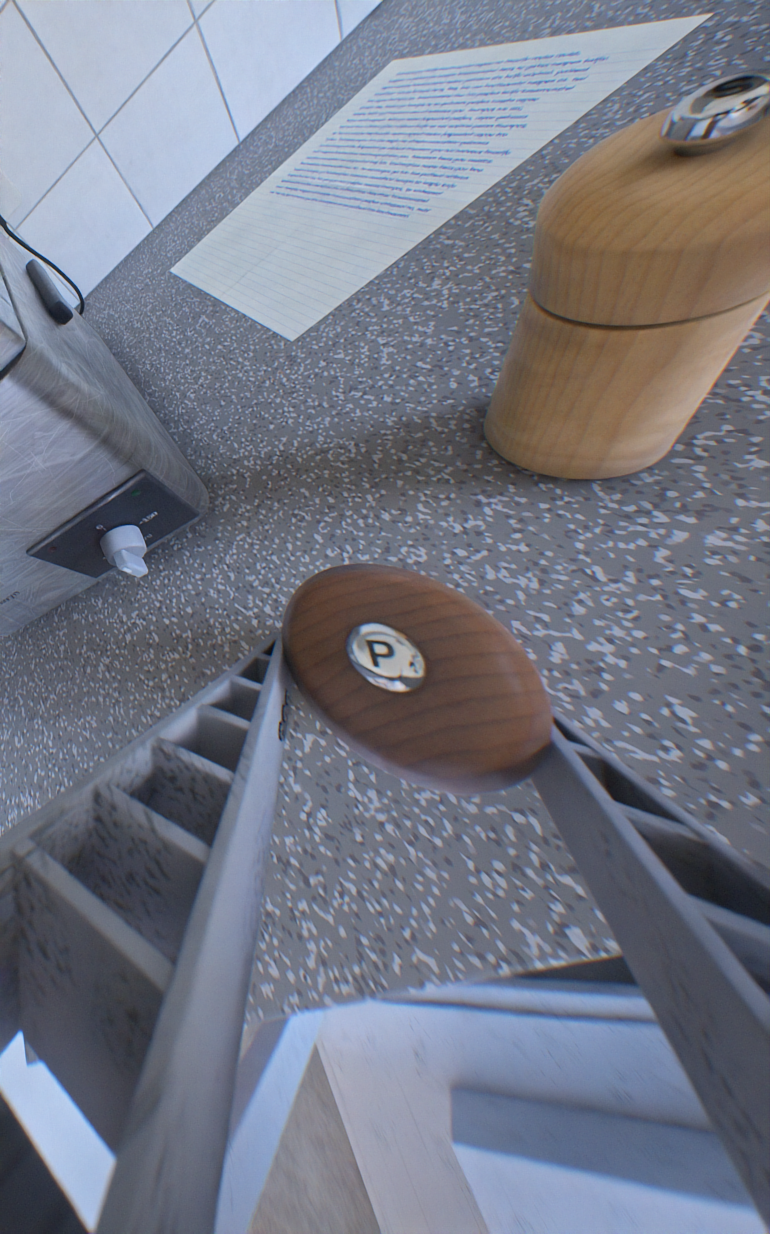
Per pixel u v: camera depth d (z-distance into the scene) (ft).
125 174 1.592
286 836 0.621
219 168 1.651
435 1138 1.559
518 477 0.636
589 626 0.526
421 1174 1.545
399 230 0.973
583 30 0.904
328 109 1.366
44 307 0.821
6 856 0.181
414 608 0.283
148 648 0.905
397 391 0.811
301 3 1.384
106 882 0.207
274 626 0.762
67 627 1.080
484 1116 1.452
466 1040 1.609
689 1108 1.309
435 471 0.709
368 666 0.254
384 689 0.250
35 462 0.632
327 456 0.842
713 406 0.542
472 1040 1.601
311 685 0.303
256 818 0.221
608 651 0.507
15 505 0.701
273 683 0.303
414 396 0.787
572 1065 1.457
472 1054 1.588
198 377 1.188
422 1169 1.548
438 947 0.490
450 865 0.511
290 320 1.062
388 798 0.571
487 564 0.614
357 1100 1.705
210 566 0.898
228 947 0.164
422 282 0.880
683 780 0.438
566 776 0.224
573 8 0.945
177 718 0.266
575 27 0.920
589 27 0.898
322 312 1.009
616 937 0.190
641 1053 1.392
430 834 0.532
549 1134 1.355
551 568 0.570
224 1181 1.137
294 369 0.989
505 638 0.259
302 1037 1.674
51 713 0.991
